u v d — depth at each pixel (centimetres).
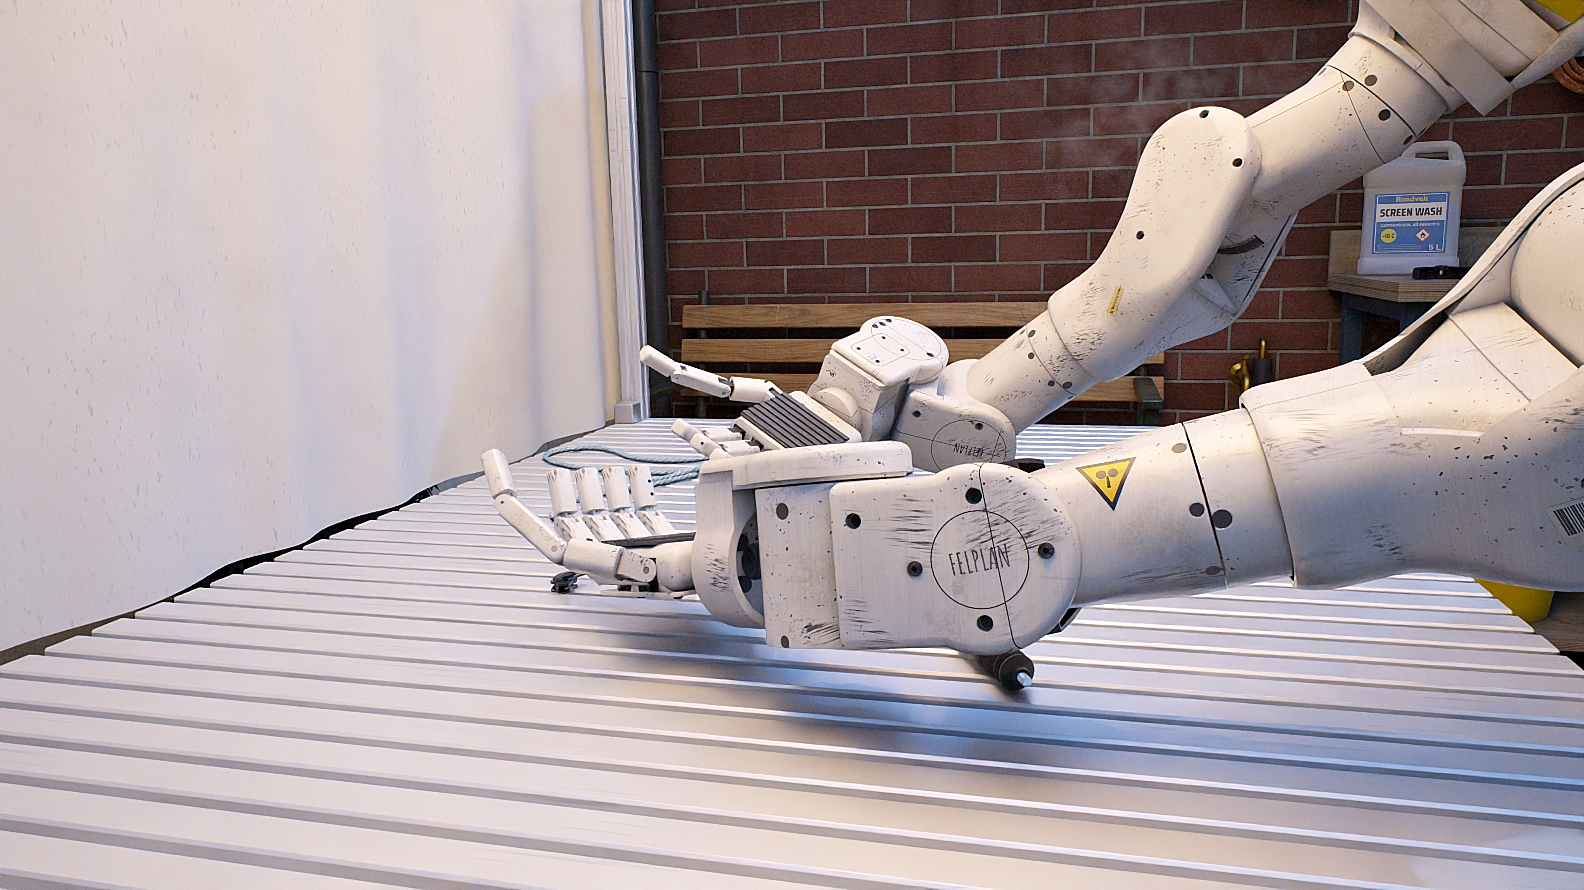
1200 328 87.4
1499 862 39.5
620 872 39.4
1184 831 42.2
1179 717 51.3
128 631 66.6
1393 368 48.5
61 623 66.9
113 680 58.9
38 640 122.9
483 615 68.1
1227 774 45.6
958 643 45.6
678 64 286.1
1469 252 243.4
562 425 134.1
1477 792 43.7
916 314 272.7
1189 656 58.7
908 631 46.3
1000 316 267.3
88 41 66.8
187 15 75.5
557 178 131.1
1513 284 45.3
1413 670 56.1
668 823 42.7
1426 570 43.6
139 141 70.6
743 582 57.1
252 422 82.0
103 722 53.4
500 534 88.3
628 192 141.1
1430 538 42.1
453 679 57.8
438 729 51.7
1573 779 44.5
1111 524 45.5
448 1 107.1
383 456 97.2
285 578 77.0
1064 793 44.3
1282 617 64.8
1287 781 44.9
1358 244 249.0
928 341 95.3
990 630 45.2
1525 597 216.0
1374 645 59.6
